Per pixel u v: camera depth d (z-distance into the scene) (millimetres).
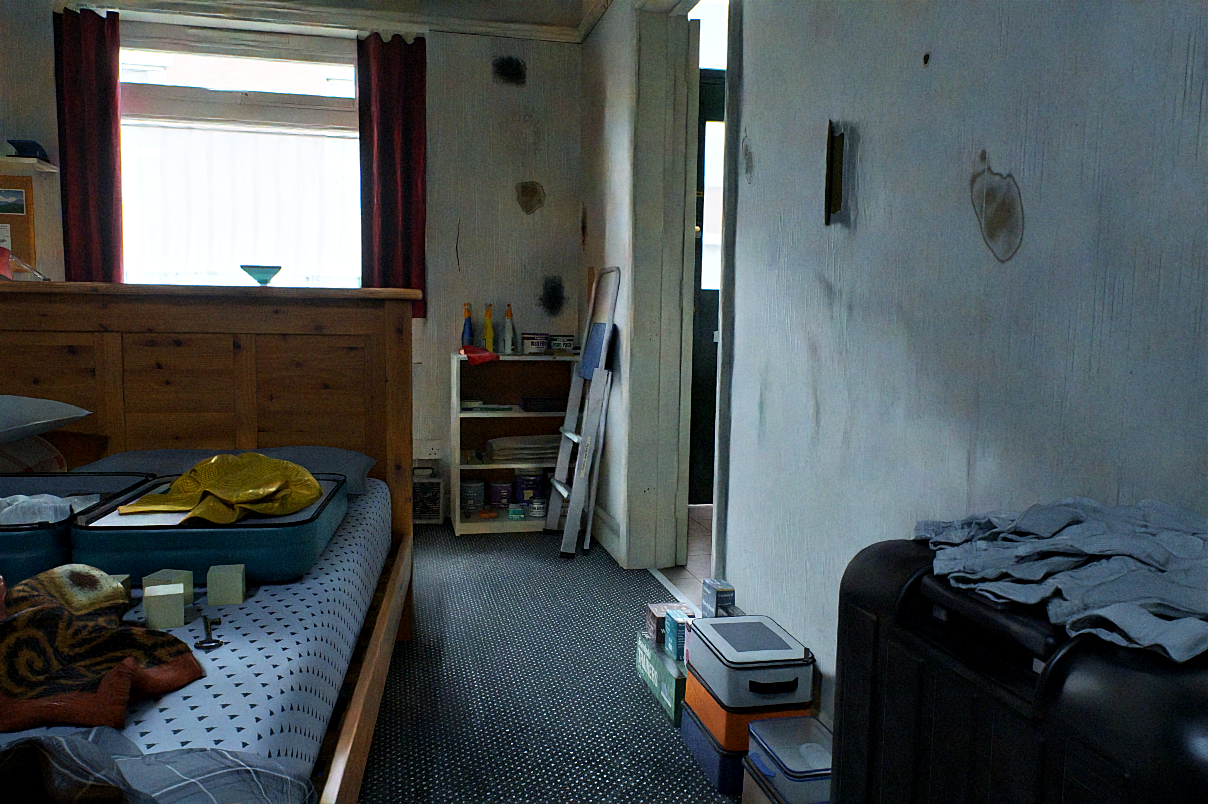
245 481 1616
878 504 1637
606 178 3673
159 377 2470
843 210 1756
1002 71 1299
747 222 2228
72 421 2270
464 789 1790
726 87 2324
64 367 2434
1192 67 992
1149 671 566
